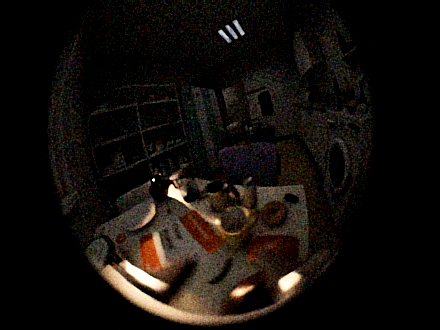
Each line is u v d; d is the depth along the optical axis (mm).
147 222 271
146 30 970
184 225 280
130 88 1345
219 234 226
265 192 325
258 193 338
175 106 1923
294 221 151
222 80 3457
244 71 2884
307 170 990
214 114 2467
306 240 78
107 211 501
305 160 1207
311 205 520
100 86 845
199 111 2052
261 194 326
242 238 150
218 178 1965
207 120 2219
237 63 2954
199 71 3031
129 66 1300
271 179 572
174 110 1972
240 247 152
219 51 2341
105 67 877
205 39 1764
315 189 634
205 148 2035
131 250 135
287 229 145
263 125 2888
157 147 1402
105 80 917
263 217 215
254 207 282
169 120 1755
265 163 609
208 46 2032
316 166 909
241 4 938
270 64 2311
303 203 179
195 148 1823
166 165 1786
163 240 211
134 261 99
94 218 210
